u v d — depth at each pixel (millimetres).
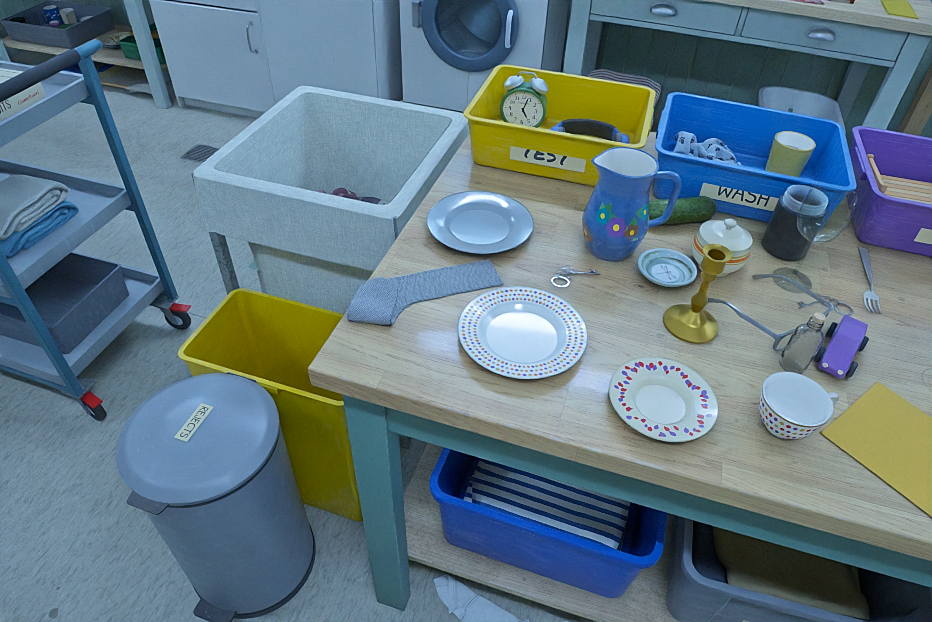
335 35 2629
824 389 887
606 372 898
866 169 1128
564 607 1300
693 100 1328
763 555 1296
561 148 1208
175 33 2983
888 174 1285
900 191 1220
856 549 824
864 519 739
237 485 1120
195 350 1400
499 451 932
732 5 2162
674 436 797
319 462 1473
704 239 1024
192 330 2119
